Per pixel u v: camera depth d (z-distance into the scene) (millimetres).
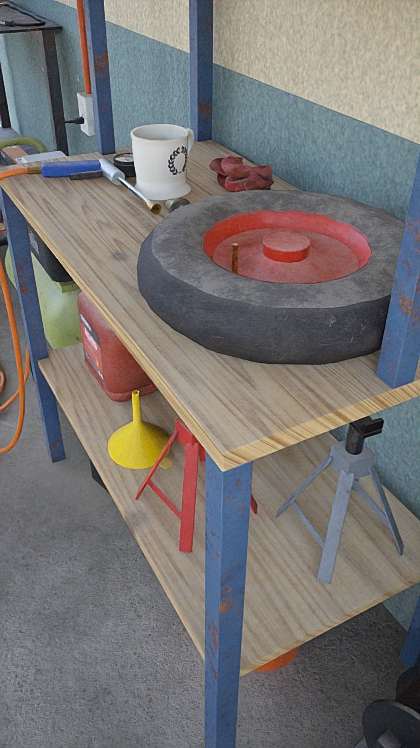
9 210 1278
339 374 725
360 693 1201
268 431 647
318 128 1109
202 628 952
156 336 783
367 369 733
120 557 1442
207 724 978
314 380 715
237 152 1364
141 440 1216
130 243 990
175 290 735
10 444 1609
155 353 755
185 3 1390
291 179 1220
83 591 1371
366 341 706
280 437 650
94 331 1310
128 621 1315
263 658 917
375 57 955
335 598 994
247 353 706
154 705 1180
